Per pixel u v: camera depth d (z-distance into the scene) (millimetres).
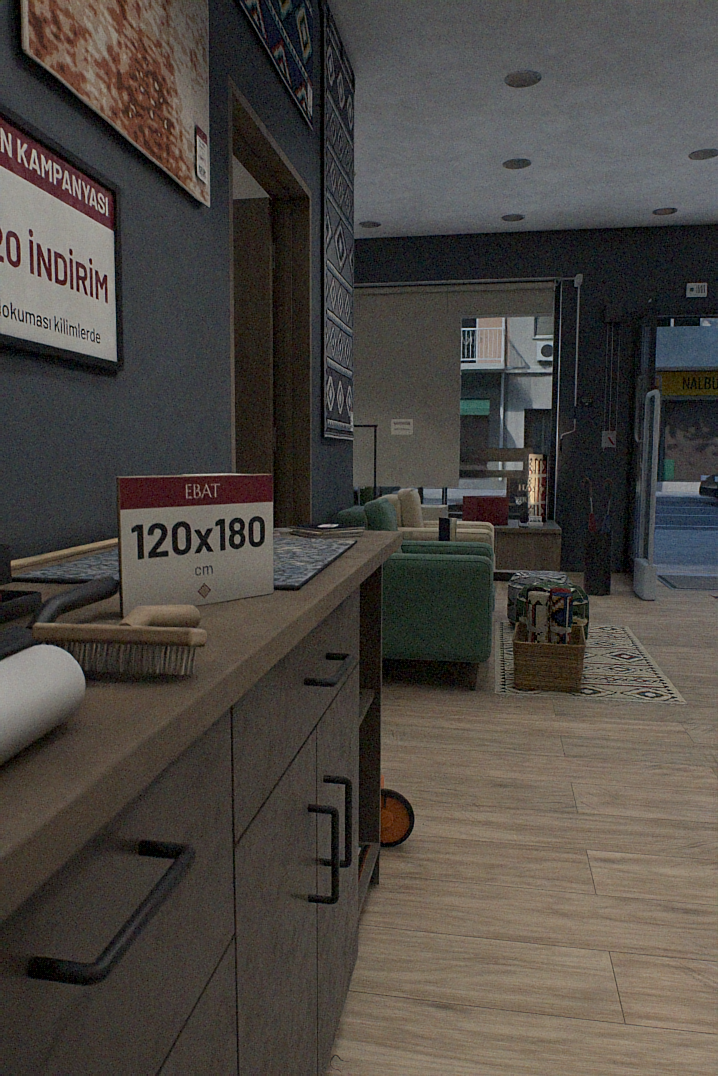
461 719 3025
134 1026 515
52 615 708
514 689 3403
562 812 2230
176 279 1821
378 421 7116
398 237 6890
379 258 6940
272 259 3115
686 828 2129
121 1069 497
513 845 2039
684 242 6470
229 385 2203
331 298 3425
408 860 1963
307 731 996
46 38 1224
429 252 6856
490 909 1747
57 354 1301
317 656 1044
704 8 3294
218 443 2128
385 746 2740
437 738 2820
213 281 2058
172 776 572
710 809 2245
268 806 826
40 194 1251
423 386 7008
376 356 7055
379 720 1805
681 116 4372
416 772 2514
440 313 6912
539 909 1747
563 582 4451
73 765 426
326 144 3258
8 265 1175
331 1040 1203
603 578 5710
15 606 798
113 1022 486
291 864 929
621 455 6748
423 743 2770
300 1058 997
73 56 1304
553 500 7020
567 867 1928
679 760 2612
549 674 3357
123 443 1583
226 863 695
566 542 6912
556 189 5622
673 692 3361
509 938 1640
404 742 2779
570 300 6686
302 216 3082
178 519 851
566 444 6822
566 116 4398
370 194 5765
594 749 2714
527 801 2302
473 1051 1322
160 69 1637
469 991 1475
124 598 810
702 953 1585
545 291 6808
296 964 965
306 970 1021
